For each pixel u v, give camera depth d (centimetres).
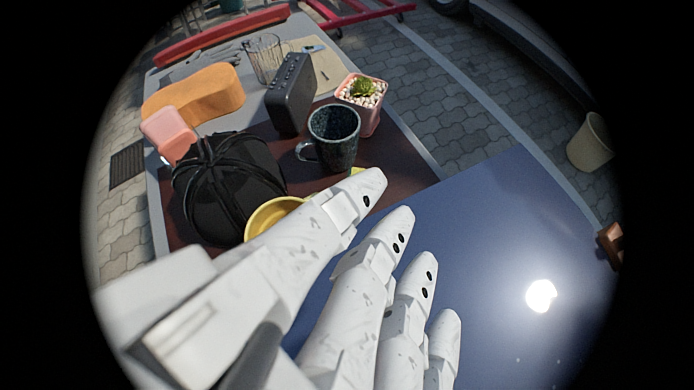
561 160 122.7
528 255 18.1
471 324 16.0
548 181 21.3
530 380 14.2
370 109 40.0
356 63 153.3
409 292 7.5
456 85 145.2
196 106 46.1
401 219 8.8
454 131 129.3
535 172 21.7
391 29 172.0
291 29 65.2
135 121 137.1
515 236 18.9
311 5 170.3
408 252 18.5
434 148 124.4
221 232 34.7
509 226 19.3
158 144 37.6
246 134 35.7
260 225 32.4
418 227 19.4
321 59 58.1
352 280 5.4
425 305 7.5
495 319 16.1
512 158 22.4
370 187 7.7
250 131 48.7
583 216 19.6
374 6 188.7
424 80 146.5
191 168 31.7
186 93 45.4
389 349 5.6
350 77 43.8
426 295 7.7
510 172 21.7
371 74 148.4
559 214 19.7
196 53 57.2
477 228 19.3
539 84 149.6
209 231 34.5
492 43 168.5
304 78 44.8
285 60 43.4
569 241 18.6
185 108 45.0
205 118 49.5
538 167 21.9
